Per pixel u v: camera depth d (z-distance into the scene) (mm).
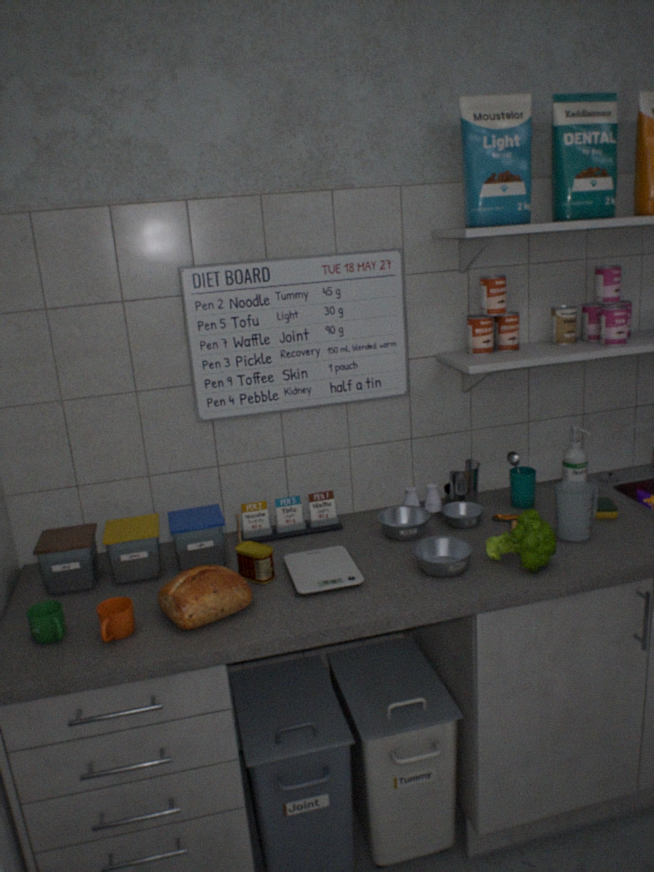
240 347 1985
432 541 1865
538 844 2026
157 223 1866
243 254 1937
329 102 1889
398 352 2096
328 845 1870
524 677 1789
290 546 2000
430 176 2002
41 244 1813
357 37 1863
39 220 1798
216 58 1798
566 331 2093
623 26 2019
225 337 1968
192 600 1592
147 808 1632
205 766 1641
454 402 2195
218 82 1814
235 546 2026
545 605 1746
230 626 1612
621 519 2003
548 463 2330
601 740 1909
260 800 1779
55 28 1697
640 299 2257
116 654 1532
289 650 1565
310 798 1808
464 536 1977
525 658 1774
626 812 2096
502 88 1985
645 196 2002
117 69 1752
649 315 2278
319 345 2036
